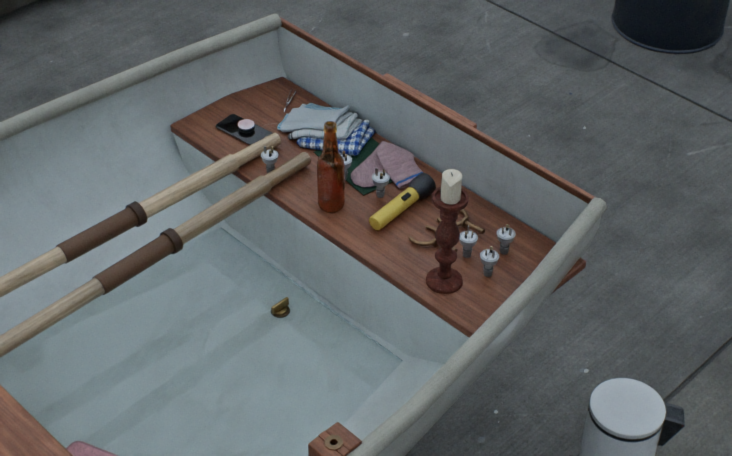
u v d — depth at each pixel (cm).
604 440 276.0
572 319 336.7
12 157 276.3
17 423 225.3
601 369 323.0
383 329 268.1
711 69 429.9
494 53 435.7
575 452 302.2
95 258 284.4
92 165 288.5
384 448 206.7
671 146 396.2
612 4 461.9
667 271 351.7
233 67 302.8
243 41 299.7
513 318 229.0
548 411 312.0
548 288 243.5
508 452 302.0
